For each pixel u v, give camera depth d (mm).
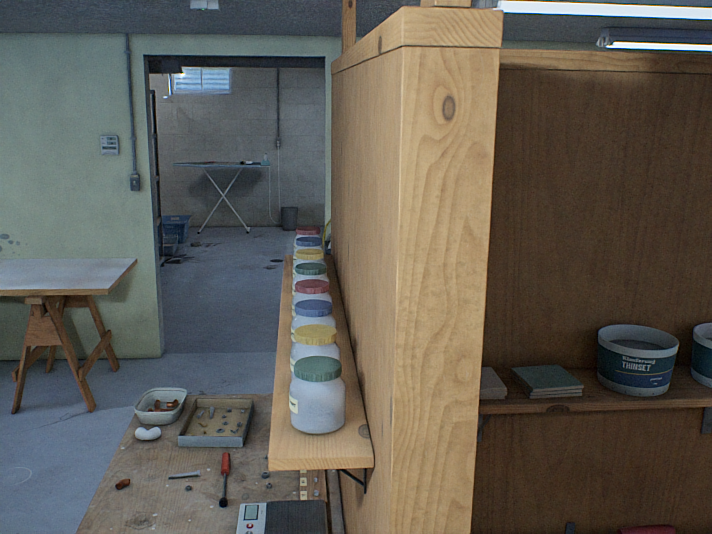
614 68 1360
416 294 759
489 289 1455
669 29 3476
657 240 1459
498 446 1549
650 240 1457
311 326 1213
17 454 3524
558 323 1487
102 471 3385
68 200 4513
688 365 1531
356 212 1272
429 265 752
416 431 801
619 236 1450
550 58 1345
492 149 727
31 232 4544
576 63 1351
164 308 5909
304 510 1665
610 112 1383
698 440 1589
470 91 710
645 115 1390
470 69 704
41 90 4330
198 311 5843
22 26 3803
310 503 1694
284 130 9160
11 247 4557
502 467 1563
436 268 754
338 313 1606
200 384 4407
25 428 3795
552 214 1426
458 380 789
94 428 3813
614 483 1599
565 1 1946
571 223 1434
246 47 4370
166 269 7173
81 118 4393
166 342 5123
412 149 720
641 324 1504
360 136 1177
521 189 1407
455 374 787
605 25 3386
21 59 4275
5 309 4656
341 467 983
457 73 704
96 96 4367
